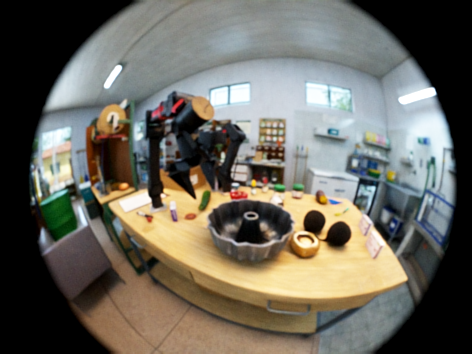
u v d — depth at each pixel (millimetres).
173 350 230
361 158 1878
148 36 669
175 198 697
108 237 1108
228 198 733
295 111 2130
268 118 2341
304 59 1650
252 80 2194
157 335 305
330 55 1239
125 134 787
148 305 536
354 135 1818
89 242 394
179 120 233
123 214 452
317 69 1648
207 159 312
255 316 516
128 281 670
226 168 743
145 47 918
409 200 711
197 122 230
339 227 310
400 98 513
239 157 2283
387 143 1407
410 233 518
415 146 639
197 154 276
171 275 765
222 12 601
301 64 1726
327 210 581
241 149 2739
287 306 250
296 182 2525
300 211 585
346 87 1561
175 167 225
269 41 1327
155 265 816
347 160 1994
